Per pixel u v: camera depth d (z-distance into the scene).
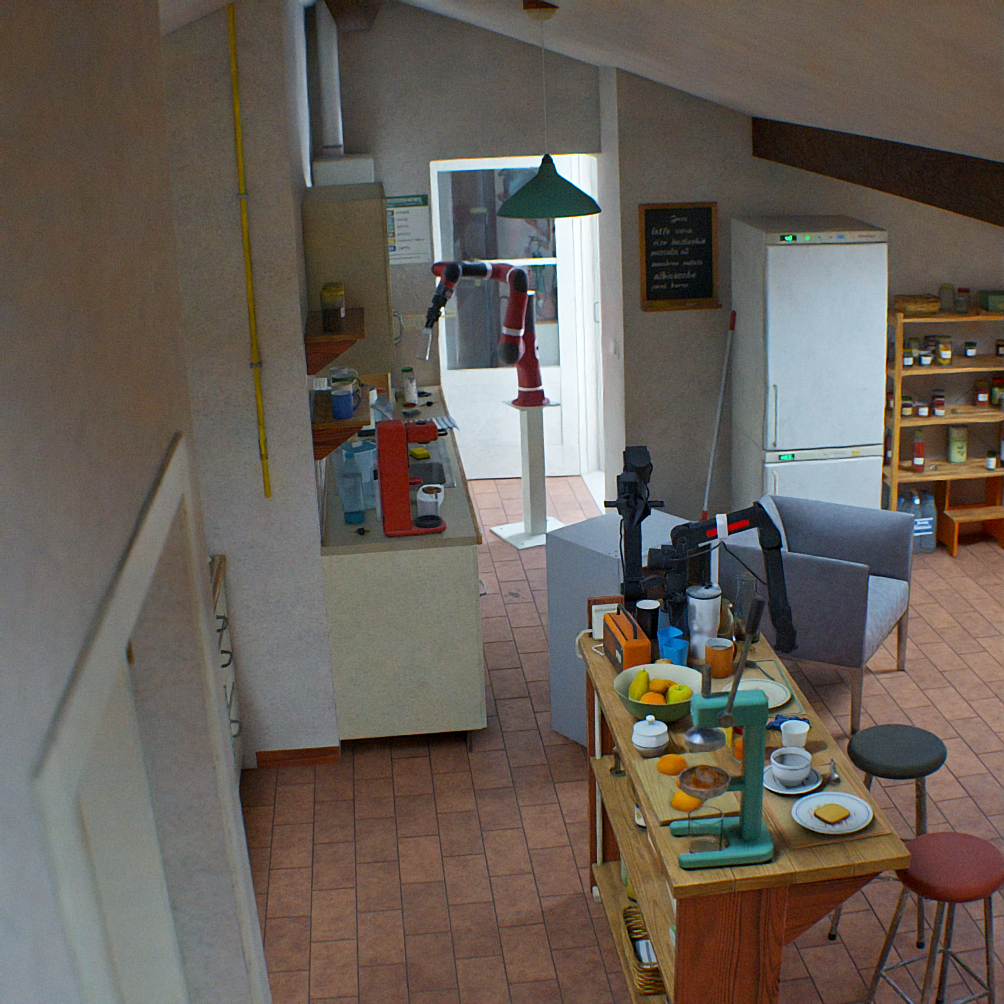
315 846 4.840
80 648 1.277
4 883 0.942
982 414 7.074
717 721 2.931
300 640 5.247
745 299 6.680
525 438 7.646
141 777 2.068
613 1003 3.943
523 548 7.633
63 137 1.312
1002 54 2.131
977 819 4.762
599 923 4.334
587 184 8.357
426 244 7.244
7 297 1.083
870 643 5.371
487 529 7.975
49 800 1.061
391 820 4.997
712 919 3.014
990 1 1.750
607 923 4.332
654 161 6.734
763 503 5.966
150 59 1.898
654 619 4.166
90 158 1.449
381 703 5.365
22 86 1.142
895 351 6.861
